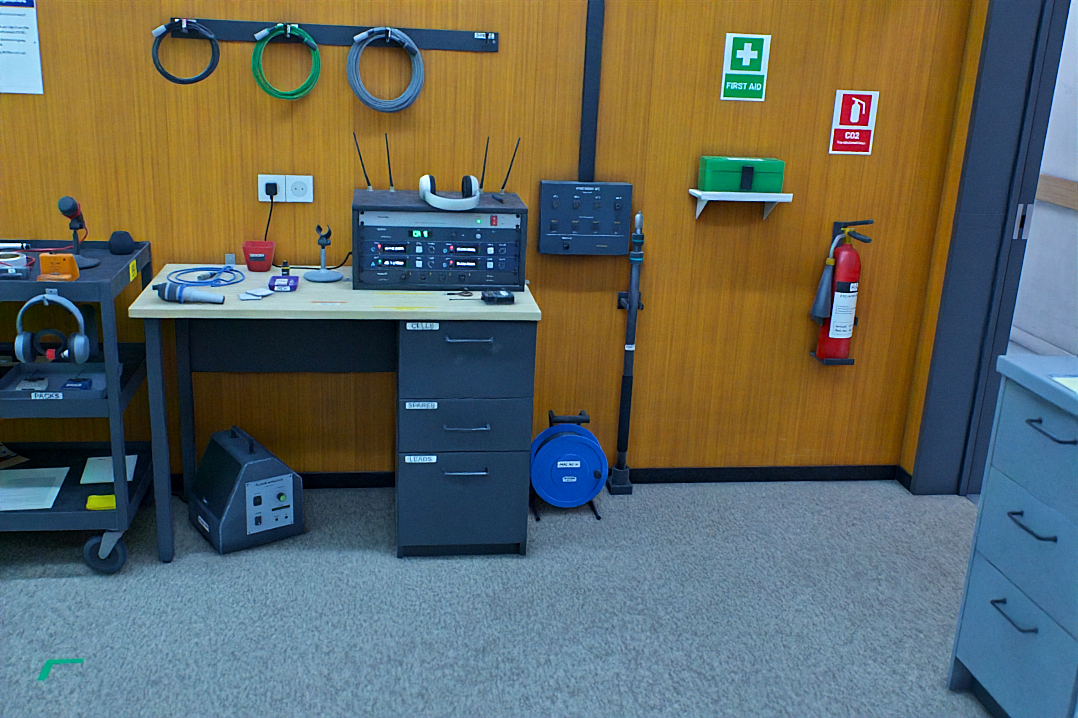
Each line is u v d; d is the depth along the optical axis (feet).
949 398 12.625
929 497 12.922
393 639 9.455
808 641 9.732
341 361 11.699
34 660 8.911
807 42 11.637
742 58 11.581
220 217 11.338
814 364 12.796
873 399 13.044
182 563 10.570
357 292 10.555
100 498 10.418
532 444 12.009
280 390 11.990
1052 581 7.706
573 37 11.283
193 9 10.698
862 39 11.710
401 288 10.694
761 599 10.415
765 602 10.363
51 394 9.758
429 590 10.290
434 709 8.526
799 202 12.167
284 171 11.287
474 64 11.227
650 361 12.496
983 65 11.480
